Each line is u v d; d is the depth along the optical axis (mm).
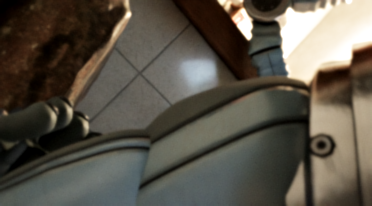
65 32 209
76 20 214
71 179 62
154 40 621
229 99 59
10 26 203
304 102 56
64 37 209
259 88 58
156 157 61
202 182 54
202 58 658
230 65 666
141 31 611
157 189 57
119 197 59
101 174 61
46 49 203
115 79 609
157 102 642
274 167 51
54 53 207
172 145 60
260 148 51
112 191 60
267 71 576
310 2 559
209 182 54
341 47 2948
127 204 59
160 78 637
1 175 146
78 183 62
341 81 54
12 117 124
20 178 68
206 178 54
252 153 51
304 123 53
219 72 675
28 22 204
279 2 560
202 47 654
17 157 150
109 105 613
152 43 621
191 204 55
